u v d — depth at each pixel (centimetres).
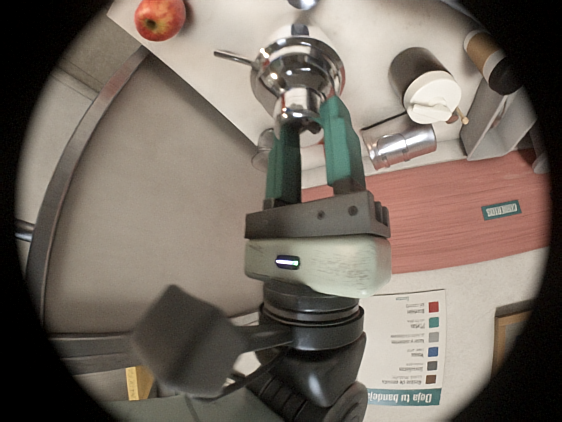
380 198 44.4
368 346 34.7
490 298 24.1
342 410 6.4
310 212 9.7
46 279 9.4
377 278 7.1
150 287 20.5
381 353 32.6
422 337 29.5
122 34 60.6
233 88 29.2
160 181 24.6
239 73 26.3
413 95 19.2
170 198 26.0
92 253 14.7
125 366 13.1
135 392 19.8
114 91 16.6
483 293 25.5
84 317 11.9
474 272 28.1
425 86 17.3
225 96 30.8
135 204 20.7
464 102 25.5
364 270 7.0
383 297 37.2
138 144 21.6
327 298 8.2
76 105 78.9
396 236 39.7
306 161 52.6
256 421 5.7
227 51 22.3
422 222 37.4
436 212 36.2
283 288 9.3
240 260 38.5
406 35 17.5
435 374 24.5
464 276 29.1
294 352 8.0
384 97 29.5
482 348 21.2
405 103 21.8
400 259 37.7
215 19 17.2
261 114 35.7
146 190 22.4
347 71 25.4
